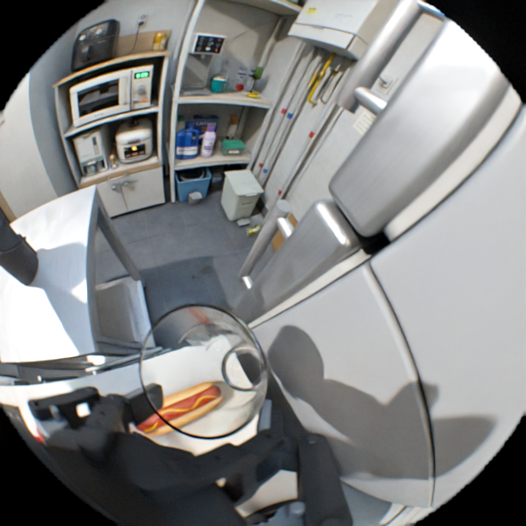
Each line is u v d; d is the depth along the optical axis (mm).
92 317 267
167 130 1099
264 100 961
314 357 197
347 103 109
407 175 74
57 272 245
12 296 136
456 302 63
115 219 1135
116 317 685
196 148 1100
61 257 262
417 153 64
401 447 89
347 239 130
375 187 94
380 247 158
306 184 1083
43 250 238
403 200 83
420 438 72
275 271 220
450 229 61
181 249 1230
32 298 182
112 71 359
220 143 1359
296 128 982
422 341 84
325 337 172
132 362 367
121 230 1120
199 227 1358
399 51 274
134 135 754
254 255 328
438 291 73
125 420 60
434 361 76
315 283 181
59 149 455
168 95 843
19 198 289
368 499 111
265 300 266
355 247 134
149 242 1169
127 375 193
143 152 875
